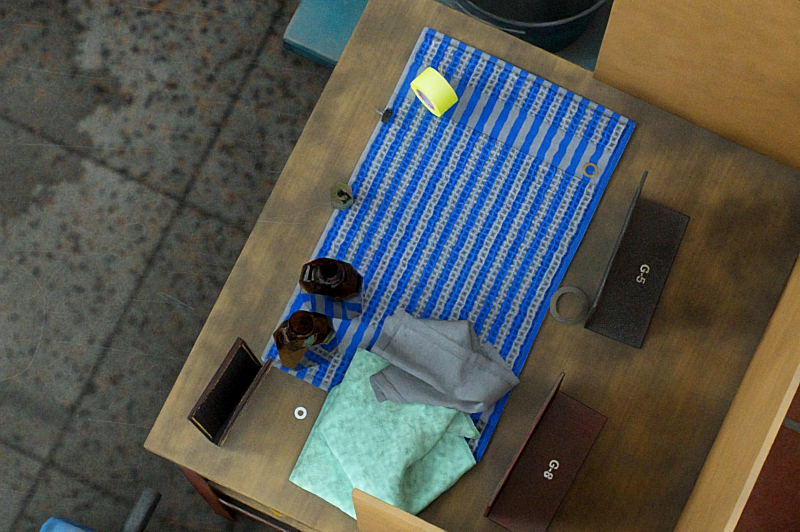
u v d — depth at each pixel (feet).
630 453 7.476
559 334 7.562
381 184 7.665
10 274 10.018
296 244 7.630
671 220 7.631
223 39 10.248
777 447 8.198
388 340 7.507
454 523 7.429
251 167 10.120
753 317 7.573
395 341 7.513
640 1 6.847
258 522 9.782
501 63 7.755
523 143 7.694
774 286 7.595
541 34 9.416
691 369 7.536
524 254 7.612
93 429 9.870
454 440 7.465
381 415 7.439
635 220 7.631
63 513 9.793
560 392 7.507
